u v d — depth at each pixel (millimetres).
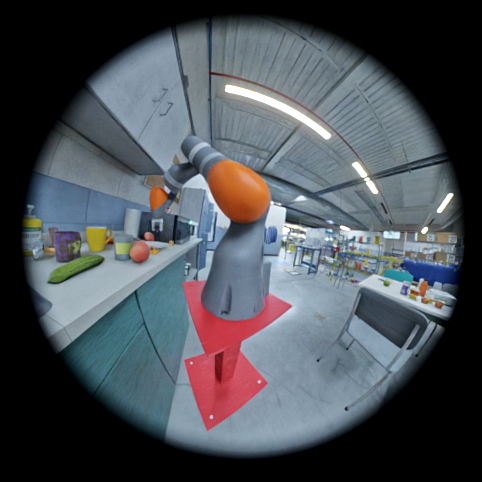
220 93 1265
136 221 522
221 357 312
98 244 209
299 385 291
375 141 1162
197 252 1713
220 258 276
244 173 215
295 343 687
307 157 3146
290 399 212
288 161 3698
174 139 532
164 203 535
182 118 487
